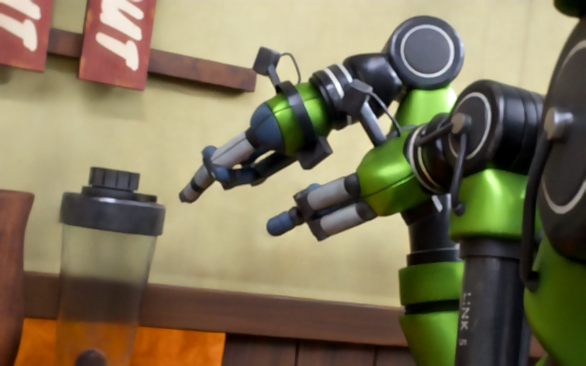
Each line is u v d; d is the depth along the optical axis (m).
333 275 1.286
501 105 0.776
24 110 1.110
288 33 1.244
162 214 1.034
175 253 1.193
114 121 1.154
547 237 0.533
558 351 0.531
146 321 1.161
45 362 1.115
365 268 1.306
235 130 1.219
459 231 0.788
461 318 0.789
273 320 1.231
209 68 1.183
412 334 1.008
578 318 0.520
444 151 0.828
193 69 1.174
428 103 1.021
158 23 1.171
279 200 1.249
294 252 1.261
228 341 1.227
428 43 1.027
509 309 0.773
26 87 1.110
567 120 0.504
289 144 1.036
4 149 1.103
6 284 0.863
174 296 1.175
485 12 1.369
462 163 0.787
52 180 1.127
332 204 0.918
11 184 1.108
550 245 0.539
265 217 1.242
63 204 1.021
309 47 1.257
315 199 0.921
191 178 1.089
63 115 1.129
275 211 1.247
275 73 1.078
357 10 1.284
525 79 1.403
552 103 0.537
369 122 0.911
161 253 1.186
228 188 1.082
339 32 1.274
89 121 1.142
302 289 1.268
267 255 1.245
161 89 1.177
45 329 1.114
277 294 1.253
